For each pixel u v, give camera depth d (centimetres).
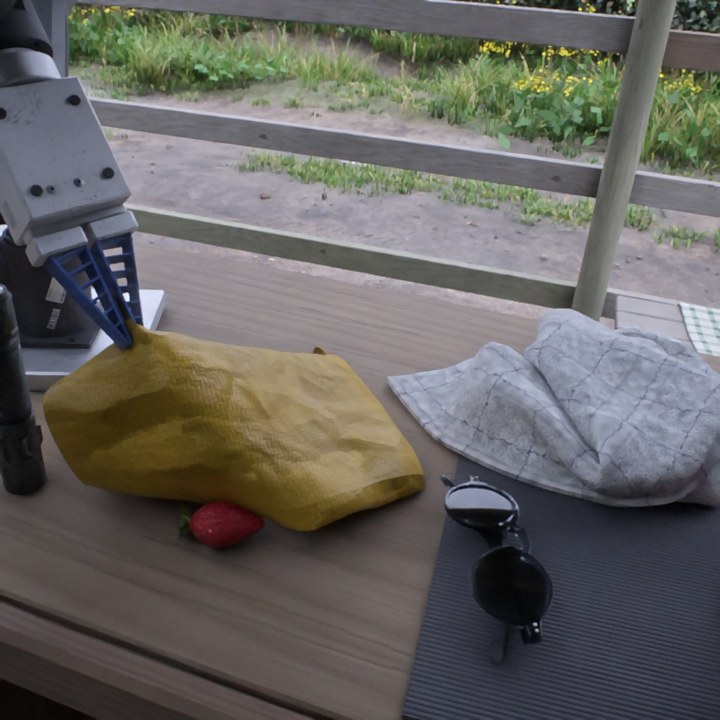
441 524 45.4
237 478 40.4
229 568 41.2
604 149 523.4
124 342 40.7
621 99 179.6
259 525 42.0
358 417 48.0
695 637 38.3
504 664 36.2
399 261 227.3
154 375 40.0
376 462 44.8
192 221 246.5
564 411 51.5
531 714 33.8
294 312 70.2
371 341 66.0
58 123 39.4
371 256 229.8
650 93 176.6
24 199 37.5
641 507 47.4
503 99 560.2
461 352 65.1
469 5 187.3
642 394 51.5
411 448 48.5
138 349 40.4
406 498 47.3
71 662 35.5
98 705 36.2
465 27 190.1
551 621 38.7
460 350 65.5
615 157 185.0
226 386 41.4
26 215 37.8
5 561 40.5
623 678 35.8
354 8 197.3
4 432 42.9
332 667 35.8
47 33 60.0
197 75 638.4
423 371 61.8
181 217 247.3
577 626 38.5
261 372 44.6
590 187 197.9
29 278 55.9
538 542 44.0
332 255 234.3
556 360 53.0
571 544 44.0
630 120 179.6
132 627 37.2
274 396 43.8
